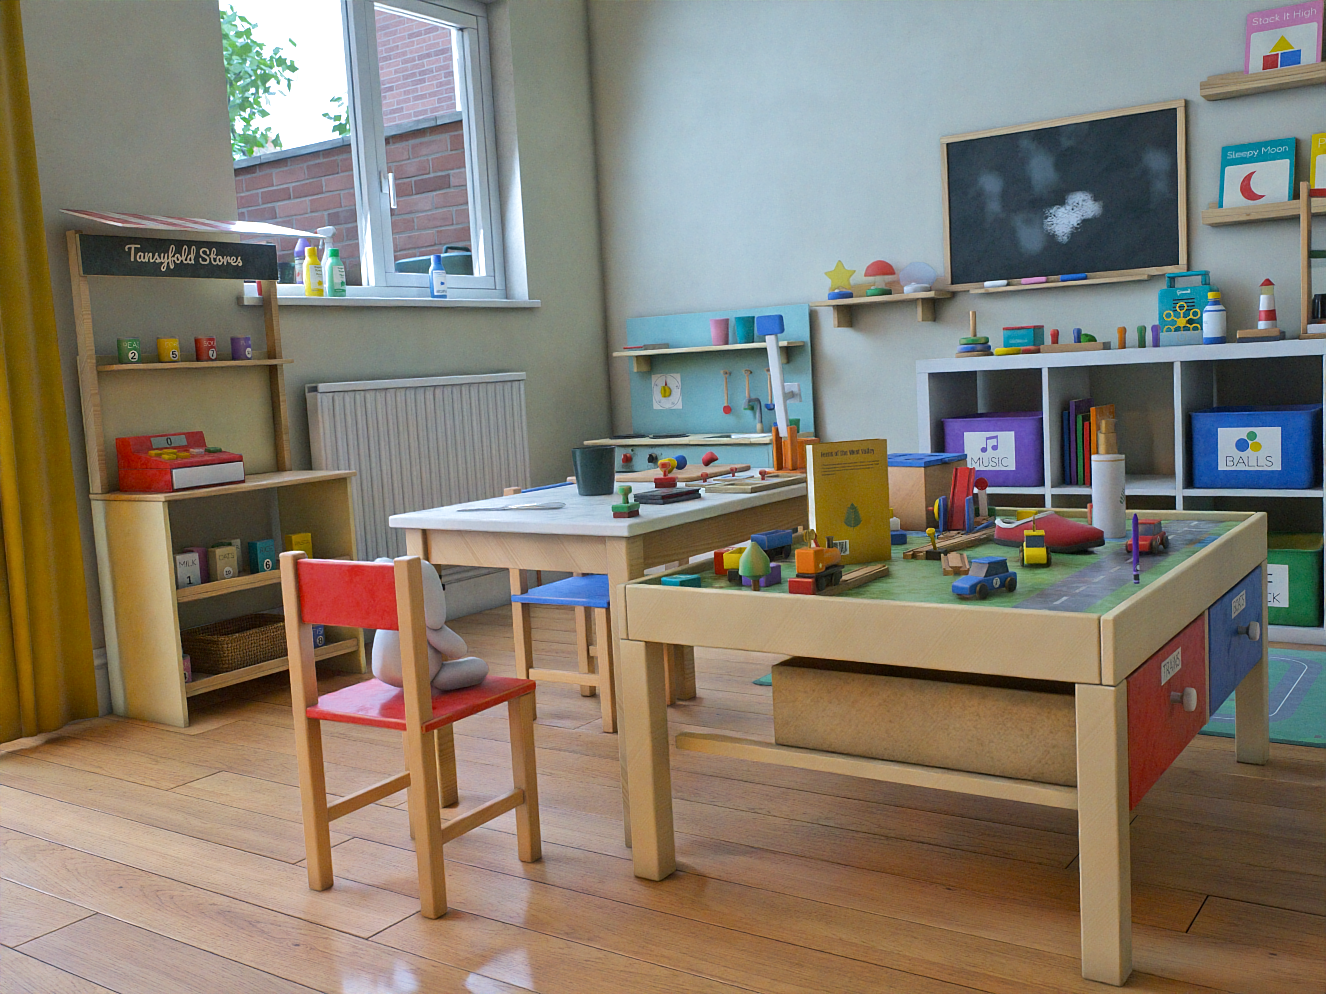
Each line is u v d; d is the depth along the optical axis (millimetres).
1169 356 3329
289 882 2044
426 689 1850
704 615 1854
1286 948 1641
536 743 2735
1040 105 3854
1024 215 3908
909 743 1764
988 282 3962
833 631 1734
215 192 3451
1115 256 3768
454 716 1895
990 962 1647
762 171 4423
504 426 4284
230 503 3502
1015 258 3939
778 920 1805
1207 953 1637
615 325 4862
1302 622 3245
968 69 3967
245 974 1731
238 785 2563
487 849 2139
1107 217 3768
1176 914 1753
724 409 4543
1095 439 3534
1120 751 1542
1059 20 3793
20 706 2901
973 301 4044
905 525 2462
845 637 1725
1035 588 1803
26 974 1768
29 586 2900
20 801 2538
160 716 3072
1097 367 3847
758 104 4402
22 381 2871
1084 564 1976
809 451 2086
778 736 1886
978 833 2086
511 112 4455
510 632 3928
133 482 3099
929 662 1658
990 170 3952
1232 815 2102
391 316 3980
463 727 2893
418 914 1895
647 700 1933
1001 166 3931
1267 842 1983
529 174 4509
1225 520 2354
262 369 3539
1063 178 3828
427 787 1853
